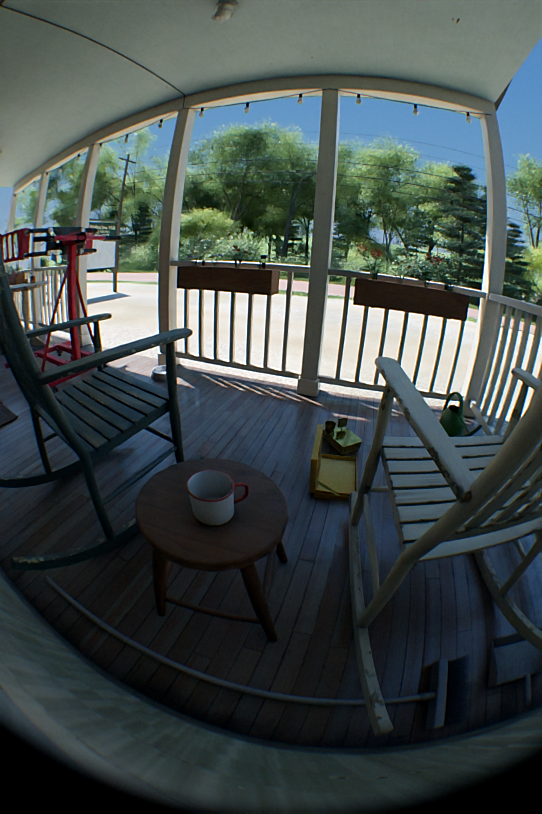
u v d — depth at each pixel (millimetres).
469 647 332
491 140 1329
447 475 337
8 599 135
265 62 1343
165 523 452
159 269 2198
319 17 802
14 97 700
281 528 490
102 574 564
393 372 714
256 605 450
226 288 1913
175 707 165
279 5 698
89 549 578
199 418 1677
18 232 1258
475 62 836
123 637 347
